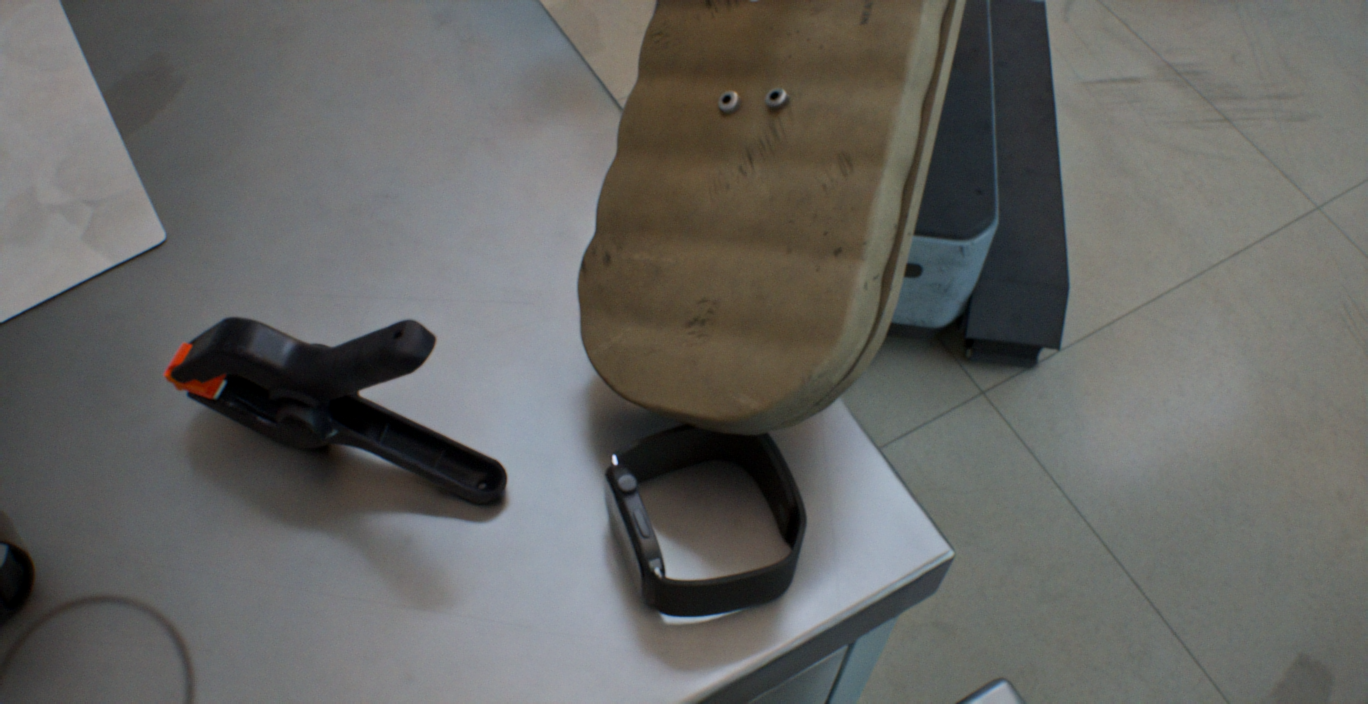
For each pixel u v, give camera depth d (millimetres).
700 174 335
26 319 375
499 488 343
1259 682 1174
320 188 411
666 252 335
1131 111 1626
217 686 312
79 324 375
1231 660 1187
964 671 1173
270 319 379
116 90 435
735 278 320
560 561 338
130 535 335
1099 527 1268
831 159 314
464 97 438
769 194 321
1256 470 1315
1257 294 1457
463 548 339
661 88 350
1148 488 1297
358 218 404
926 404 1344
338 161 418
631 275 339
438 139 425
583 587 334
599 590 334
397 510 344
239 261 392
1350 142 1623
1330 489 1305
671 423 365
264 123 427
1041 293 1277
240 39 452
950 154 1227
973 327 1286
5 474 343
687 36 349
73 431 352
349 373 303
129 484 344
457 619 327
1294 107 1656
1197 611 1217
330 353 311
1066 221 1506
